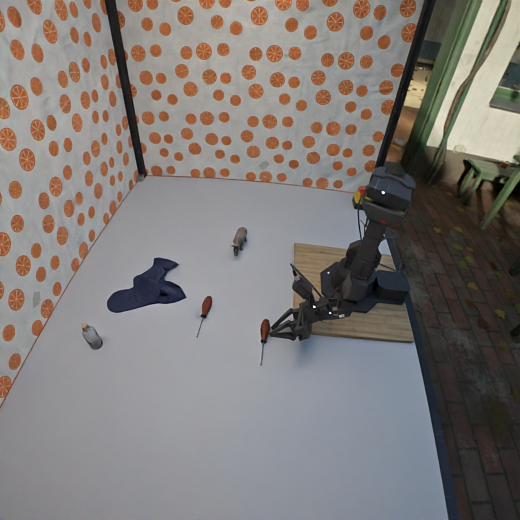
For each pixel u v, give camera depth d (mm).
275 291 959
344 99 1052
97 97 941
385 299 912
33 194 735
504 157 2768
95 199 1062
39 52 640
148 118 1207
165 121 1214
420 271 2118
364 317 877
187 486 589
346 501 568
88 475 588
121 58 992
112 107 1052
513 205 2906
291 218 1213
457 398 1463
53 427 652
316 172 1320
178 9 875
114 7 869
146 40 961
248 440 661
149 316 886
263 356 809
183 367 782
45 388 718
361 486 587
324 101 1071
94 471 595
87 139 939
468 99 2419
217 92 1098
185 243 1100
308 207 1270
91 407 695
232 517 550
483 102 2407
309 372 779
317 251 1062
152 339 835
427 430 664
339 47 912
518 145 2638
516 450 1253
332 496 576
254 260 1048
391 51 890
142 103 1156
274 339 845
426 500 558
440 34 4422
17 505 529
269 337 849
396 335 834
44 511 528
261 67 1006
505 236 2485
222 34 929
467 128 2628
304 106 1099
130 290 942
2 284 665
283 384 756
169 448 643
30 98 651
